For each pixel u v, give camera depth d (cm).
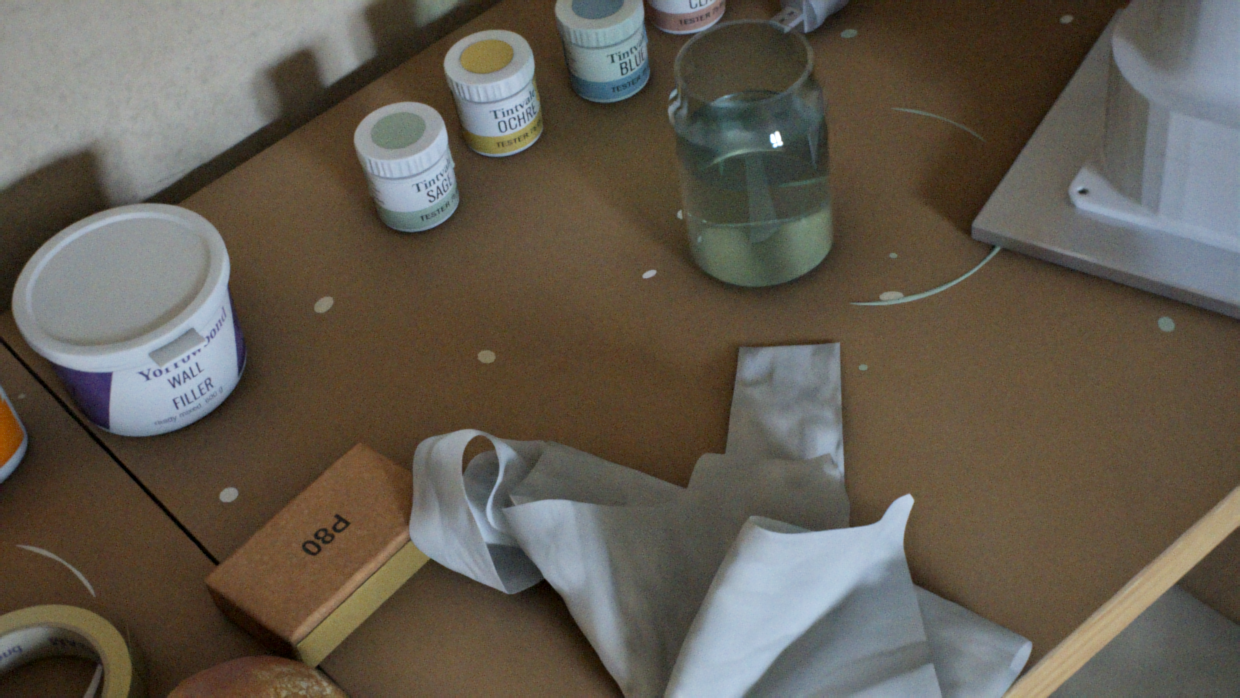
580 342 100.0
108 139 109.6
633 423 95.8
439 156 104.5
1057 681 86.0
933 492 90.3
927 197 103.3
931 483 90.6
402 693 87.2
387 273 105.5
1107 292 96.9
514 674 87.0
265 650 89.9
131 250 99.2
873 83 110.0
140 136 110.9
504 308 102.4
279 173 112.5
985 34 111.4
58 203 109.7
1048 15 111.7
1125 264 96.3
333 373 101.1
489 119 108.2
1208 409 91.1
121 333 95.2
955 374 94.8
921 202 103.1
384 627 89.8
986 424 92.5
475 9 122.7
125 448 99.8
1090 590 85.4
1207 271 95.2
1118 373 93.3
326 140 113.8
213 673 82.7
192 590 92.9
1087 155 101.8
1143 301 96.1
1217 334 94.0
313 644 88.0
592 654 87.1
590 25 108.3
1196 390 92.0
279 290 105.9
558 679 86.5
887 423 93.4
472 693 86.7
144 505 97.0
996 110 107.0
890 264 100.4
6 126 104.7
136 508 96.9
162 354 94.2
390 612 90.3
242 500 96.2
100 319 96.1
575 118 111.8
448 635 89.0
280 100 116.3
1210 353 93.3
